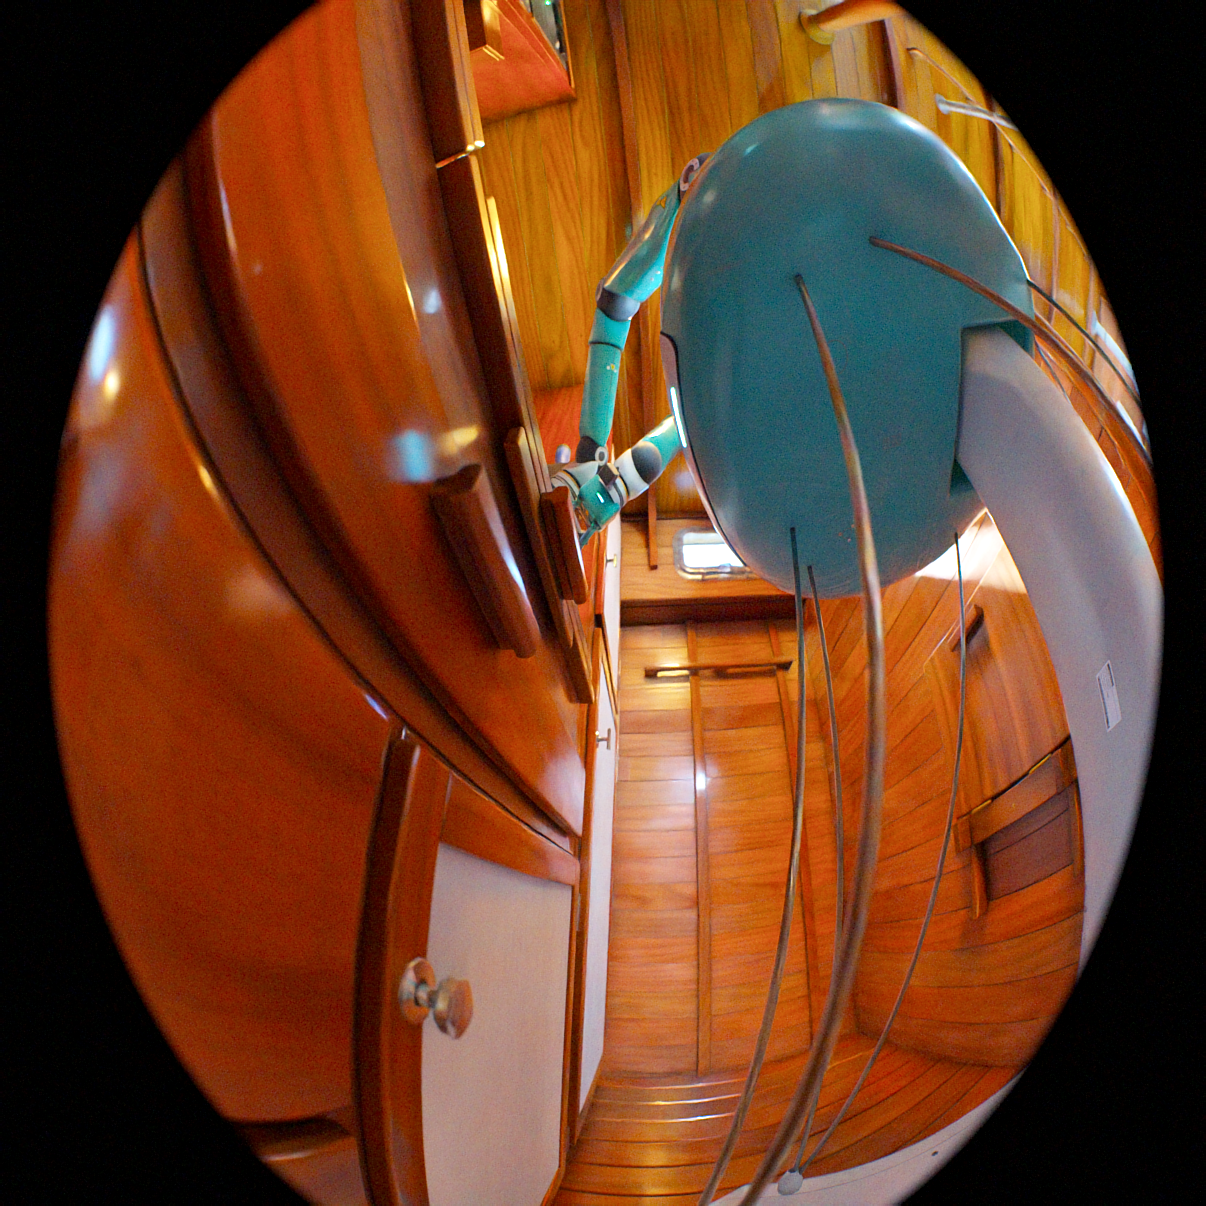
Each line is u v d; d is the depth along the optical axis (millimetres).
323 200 63
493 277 222
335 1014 64
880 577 399
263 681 72
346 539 115
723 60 489
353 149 65
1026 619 309
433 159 143
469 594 220
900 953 552
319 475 97
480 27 140
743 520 374
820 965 833
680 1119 452
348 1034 65
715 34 409
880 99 350
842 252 169
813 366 239
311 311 78
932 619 663
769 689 1490
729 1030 768
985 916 291
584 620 810
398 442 143
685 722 1474
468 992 119
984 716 417
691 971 938
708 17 355
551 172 862
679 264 235
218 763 51
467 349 241
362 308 104
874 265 165
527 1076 217
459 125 131
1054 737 208
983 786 388
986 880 327
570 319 1254
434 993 113
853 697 1091
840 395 136
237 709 61
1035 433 113
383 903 117
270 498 89
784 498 336
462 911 182
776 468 314
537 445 355
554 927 373
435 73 93
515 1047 210
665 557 1717
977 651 455
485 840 219
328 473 101
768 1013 118
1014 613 343
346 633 134
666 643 1676
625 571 1702
